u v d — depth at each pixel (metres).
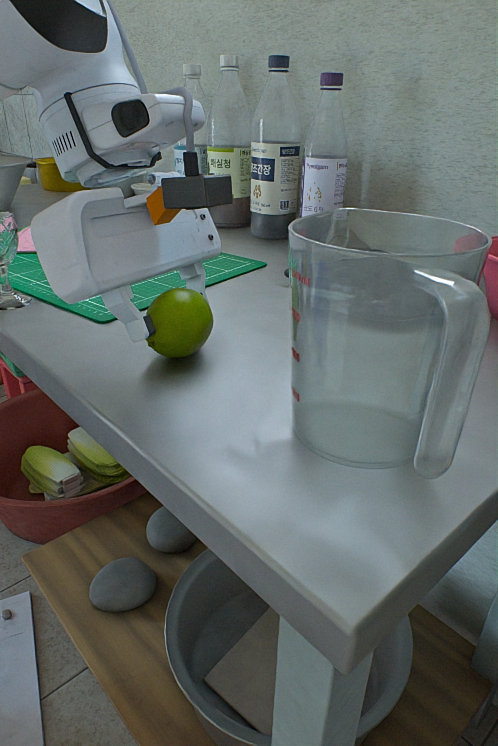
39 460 1.390
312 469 0.335
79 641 0.928
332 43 0.807
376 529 0.289
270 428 0.377
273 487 0.319
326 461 0.343
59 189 1.303
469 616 0.957
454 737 0.799
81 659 1.043
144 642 0.929
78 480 1.344
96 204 0.383
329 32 0.805
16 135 1.855
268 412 0.396
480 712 0.916
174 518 1.125
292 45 0.863
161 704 0.834
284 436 0.368
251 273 0.716
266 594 0.280
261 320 0.562
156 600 1.007
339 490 0.318
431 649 0.927
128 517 1.206
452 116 0.706
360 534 0.285
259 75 0.936
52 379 0.449
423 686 0.868
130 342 0.505
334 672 0.292
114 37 0.407
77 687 0.993
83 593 1.018
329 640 0.247
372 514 0.300
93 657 0.902
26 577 1.218
